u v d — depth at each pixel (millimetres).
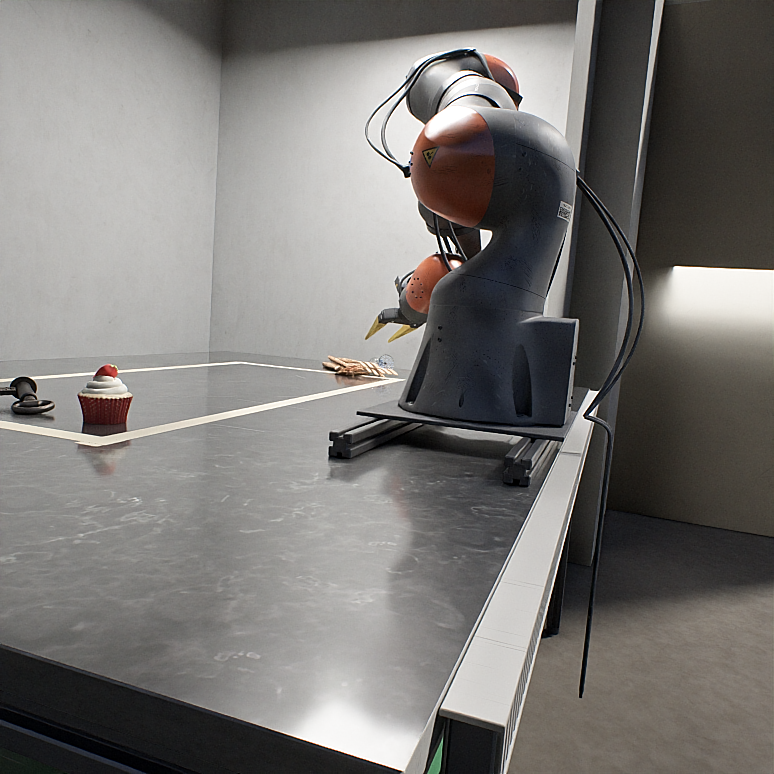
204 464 690
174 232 2286
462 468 762
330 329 2331
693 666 1899
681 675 1843
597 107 2491
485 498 639
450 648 341
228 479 638
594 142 2505
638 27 2416
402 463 765
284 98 2329
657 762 1458
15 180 1708
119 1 1954
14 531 459
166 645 323
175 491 584
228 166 2440
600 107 2487
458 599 402
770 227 3128
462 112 912
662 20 3227
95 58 1898
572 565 2642
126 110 2026
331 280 2314
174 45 2185
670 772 1428
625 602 2316
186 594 380
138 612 354
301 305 2368
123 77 2001
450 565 457
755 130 3121
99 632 330
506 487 688
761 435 3212
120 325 2102
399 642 343
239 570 421
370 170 2225
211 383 1392
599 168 2506
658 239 3319
